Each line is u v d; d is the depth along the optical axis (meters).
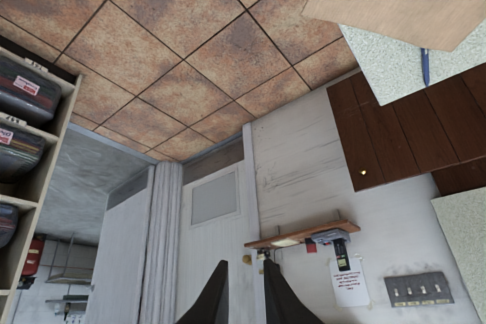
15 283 1.058
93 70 1.585
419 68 0.507
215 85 1.742
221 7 1.306
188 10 1.309
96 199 3.176
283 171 1.740
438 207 1.102
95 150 2.298
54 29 1.353
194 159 2.511
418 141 1.220
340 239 1.251
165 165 2.483
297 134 1.775
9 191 1.508
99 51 1.476
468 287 0.976
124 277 2.196
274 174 1.775
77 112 1.882
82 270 4.716
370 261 1.261
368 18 0.411
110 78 1.641
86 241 4.679
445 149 1.147
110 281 2.334
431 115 1.227
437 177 1.174
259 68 1.640
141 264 2.124
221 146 2.327
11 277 1.081
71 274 4.031
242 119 2.053
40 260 4.298
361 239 1.317
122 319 2.020
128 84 1.690
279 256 1.534
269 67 1.638
